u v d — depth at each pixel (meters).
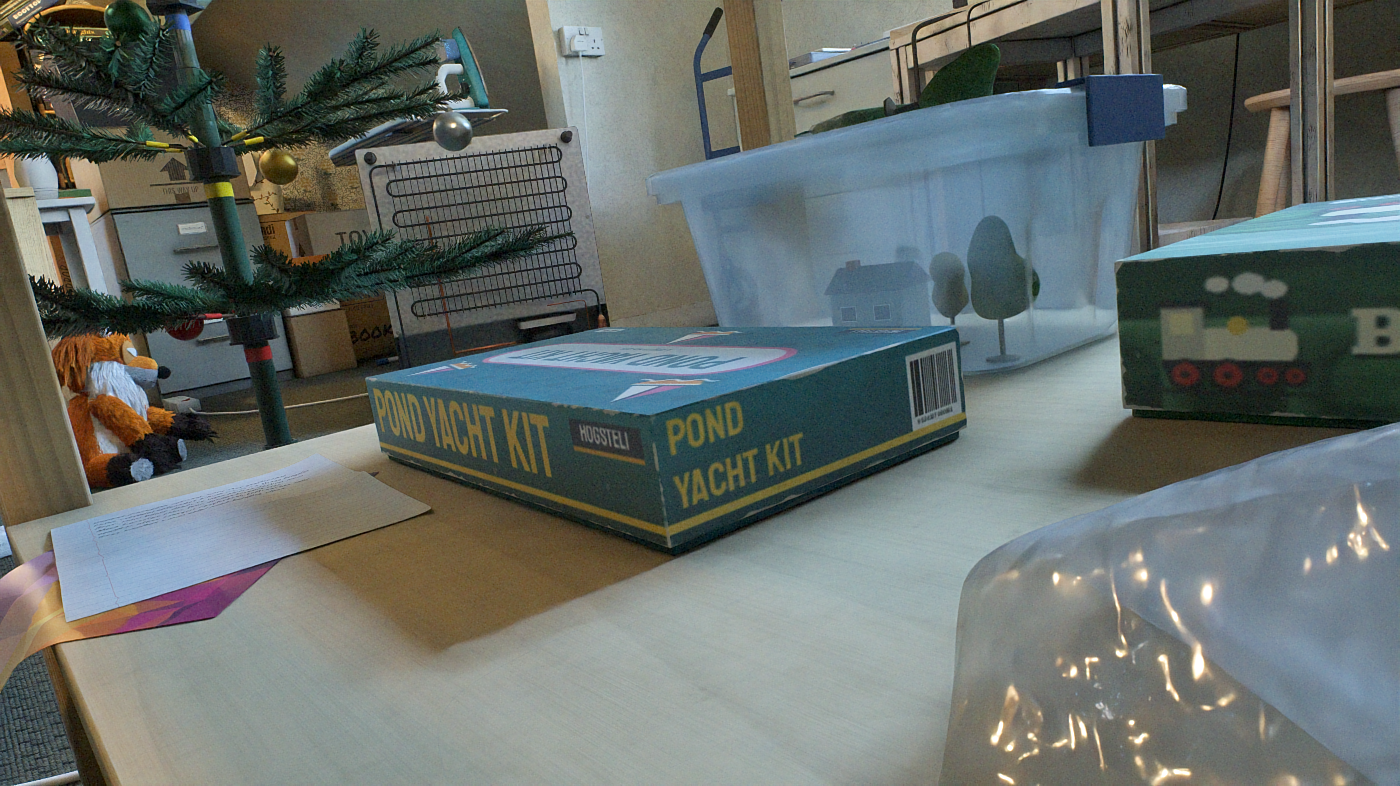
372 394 0.560
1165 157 2.278
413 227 2.135
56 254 4.242
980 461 0.389
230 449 2.132
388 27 3.875
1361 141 1.974
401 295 2.148
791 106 0.960
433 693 0.250
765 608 0.273
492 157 2.166
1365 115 1.959
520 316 2.237
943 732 0.197
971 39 1.359
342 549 0.396
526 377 0.457
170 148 1.192
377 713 0.243
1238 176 2.166
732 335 0.508
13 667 0.338
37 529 0.521
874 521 0.334
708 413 0.330
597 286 2.284
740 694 0.225
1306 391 0.367
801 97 2.370
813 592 0.280
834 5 2.919
